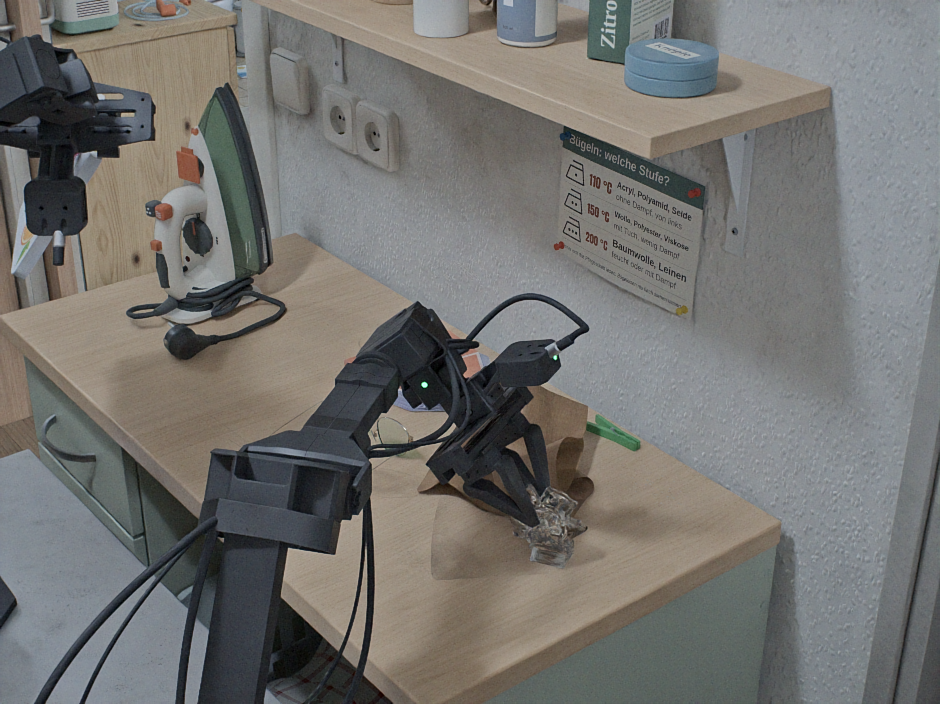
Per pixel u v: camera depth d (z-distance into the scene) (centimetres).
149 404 160.9
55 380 169.7
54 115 115.6
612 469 149.6
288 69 193.1
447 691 119.0
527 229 163.6
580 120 117.0
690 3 133.4
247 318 180.3
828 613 142.4
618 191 148.3
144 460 153.2
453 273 178.5
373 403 115.0
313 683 178.0
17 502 162.0
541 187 159.3
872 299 126.3
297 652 195.8
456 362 128.8
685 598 135.8
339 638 126.4
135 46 308.8
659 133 111.7
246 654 95.9
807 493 139.8
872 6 117.4
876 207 123.0
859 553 136.6
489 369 128.2
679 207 141.8
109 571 150.6
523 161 160.5
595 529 139.9
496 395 129.1
